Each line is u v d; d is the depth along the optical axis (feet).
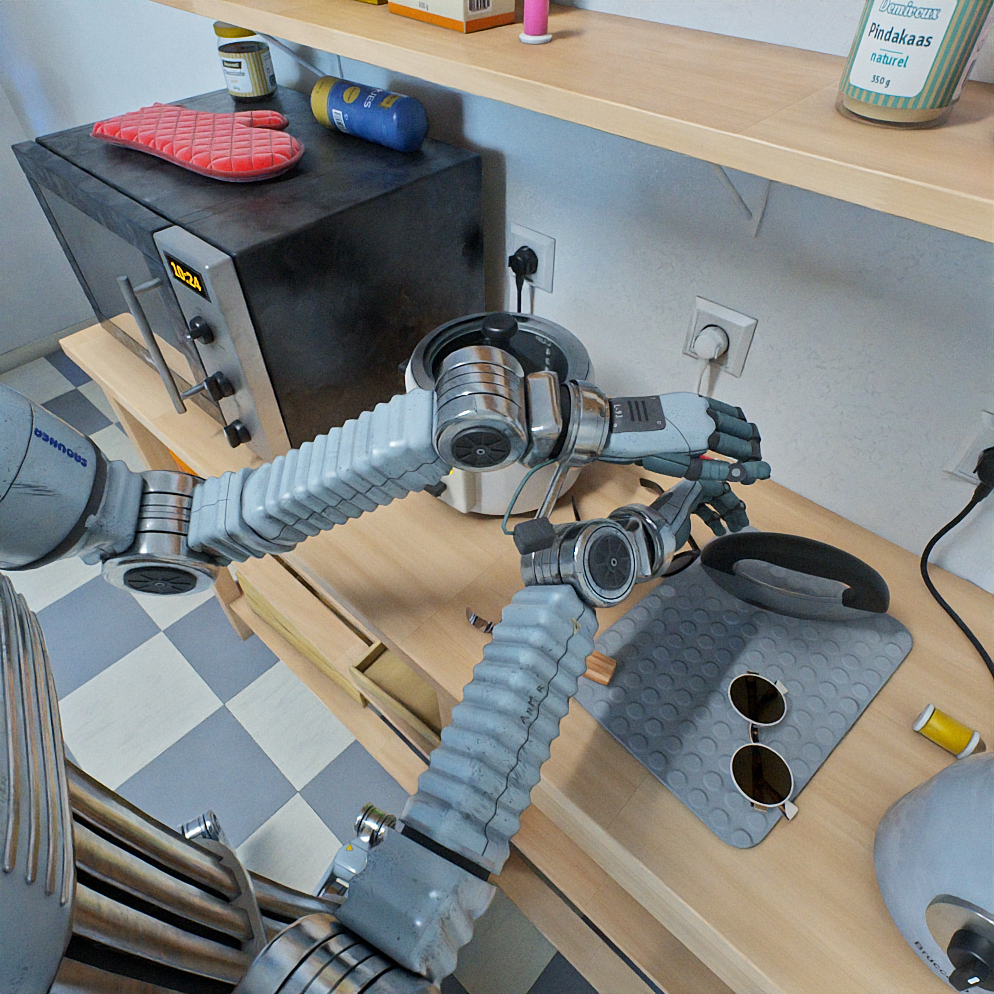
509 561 2.549
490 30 2.094
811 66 1.799
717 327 2.592
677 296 2.687
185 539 1.832
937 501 2.402
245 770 4.941
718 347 2.560
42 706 1.173
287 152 2.604
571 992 4.015
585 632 1.556
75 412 7.824
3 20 5.998
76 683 5.435
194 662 5.559
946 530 2.335
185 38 4.127
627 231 2.683
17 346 8.350
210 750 5.046
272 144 2.628
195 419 3.141
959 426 2.208
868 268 2.136
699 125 1.495
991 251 1.888
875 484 2.535
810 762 1.999
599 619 2.368
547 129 2.681
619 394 3.214
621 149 2.505
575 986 4.035
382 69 3.125
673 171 2.411
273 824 4.681
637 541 1.685
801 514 2.704
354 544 2.612
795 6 1.892
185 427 3.102
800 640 2.286
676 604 2.391
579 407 1.514
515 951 4.159
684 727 2.077
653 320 2.835
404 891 1.230
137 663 5.556
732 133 1.457
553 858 3.030
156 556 1.775
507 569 2.523
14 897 0.904
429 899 1.207
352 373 2.859
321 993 1.076
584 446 1.522
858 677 2.190
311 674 4.898
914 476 2.411
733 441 1.562
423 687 3.596
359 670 3.630
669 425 1.546
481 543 2.611
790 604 2.293
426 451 1.537
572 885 2.955
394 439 1.540
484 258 3.348
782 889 1.783
